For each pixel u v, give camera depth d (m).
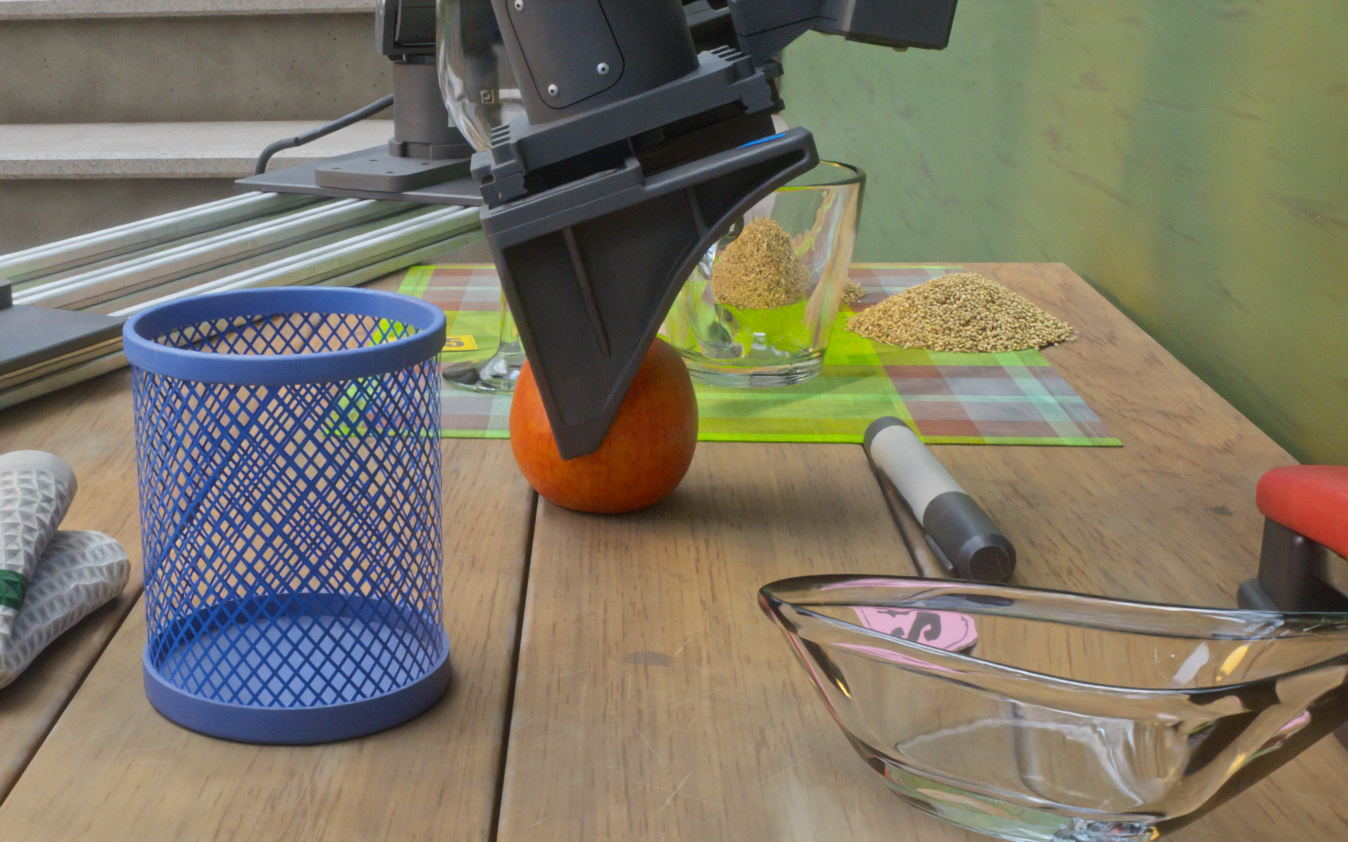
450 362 0.828
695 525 0.612
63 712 0.496
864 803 0.425
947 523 0.564
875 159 1.798
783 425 0.717
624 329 0.584
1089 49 1.000
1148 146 0.888
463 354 0.842
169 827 0.424
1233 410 0.722
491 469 0.677
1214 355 0.787
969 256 1.324
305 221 1.079
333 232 1.108
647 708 0.478
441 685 0.484
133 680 0.504
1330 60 0.665
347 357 0.436
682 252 0.575
